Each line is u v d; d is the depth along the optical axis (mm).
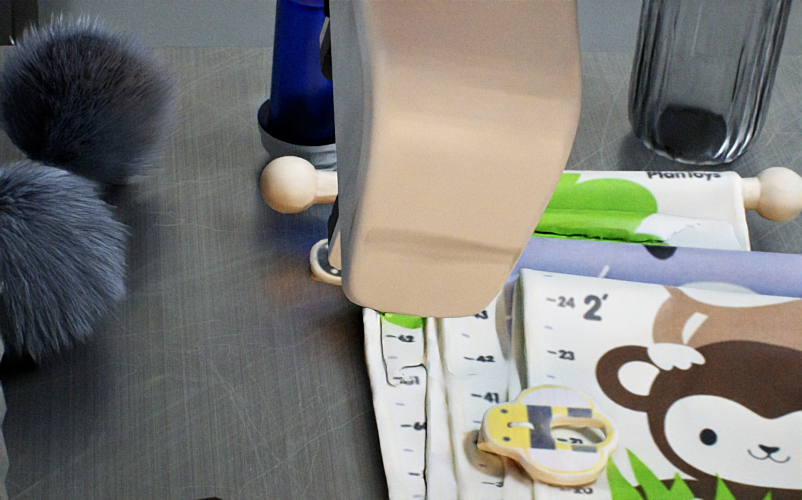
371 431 775
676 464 758
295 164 854
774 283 842
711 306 822
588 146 948
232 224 876
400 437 759
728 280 841
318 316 830
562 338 802
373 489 749
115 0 1471
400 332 807
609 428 754
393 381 781
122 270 809
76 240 775
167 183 897
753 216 912
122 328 813
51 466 745
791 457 767
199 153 918
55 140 846
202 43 1503
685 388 791
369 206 495
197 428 769
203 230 871
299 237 872
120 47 864
